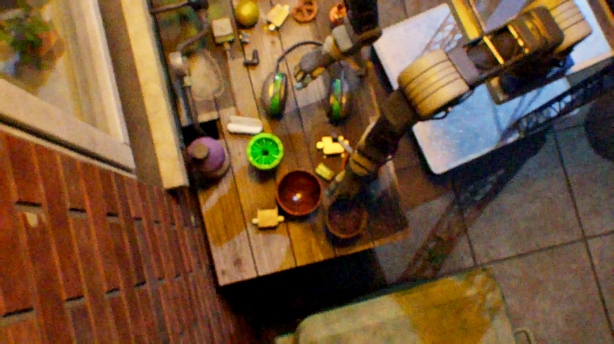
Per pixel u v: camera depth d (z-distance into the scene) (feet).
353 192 5.182
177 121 5.739
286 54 5.852
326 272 8.526
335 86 5.642
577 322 8.462
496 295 5.354
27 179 2.369
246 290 7.948
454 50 3.803
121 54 4.966
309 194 5.776
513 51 4.016
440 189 8.637
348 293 8.496
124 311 3.112
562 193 8.629
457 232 8.577
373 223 5.813
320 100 5.928
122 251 3.335
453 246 8.558
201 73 5.956
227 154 5.662
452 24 8.241
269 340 8.442
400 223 5.812
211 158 5.240
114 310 2.969
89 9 4.671
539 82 4.987
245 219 5.819
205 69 5.960
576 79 8.789
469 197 8.625
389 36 8.227
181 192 5.469
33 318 2.167
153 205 4.289
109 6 5.005
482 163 8.671
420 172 8.661
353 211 5.579
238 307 7.185
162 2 6.025
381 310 5.341
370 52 8.831
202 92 5.938
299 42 5.790
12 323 2.016
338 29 4.937
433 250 8.553
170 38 5.990
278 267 5.775
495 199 8.622
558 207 8.610
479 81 3.826
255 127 5.820
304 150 5.881
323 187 5.846
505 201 8.619
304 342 5.320
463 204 8.616
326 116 5.740
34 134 3.106
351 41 4.891
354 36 4.794
